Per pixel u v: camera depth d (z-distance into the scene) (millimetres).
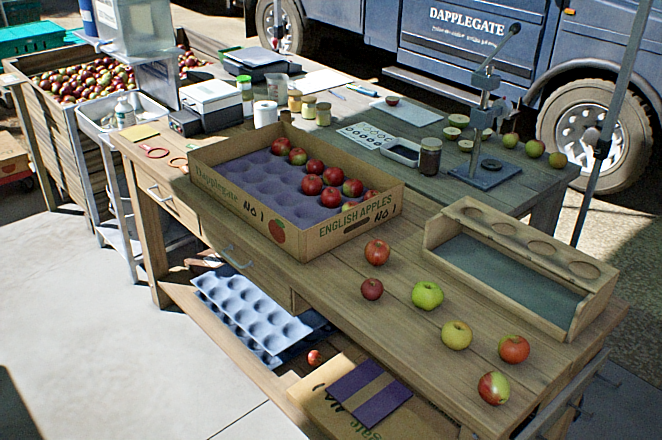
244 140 1976
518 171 1969
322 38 6352
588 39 3188
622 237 3201
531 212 2143
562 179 1956
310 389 2003
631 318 2649
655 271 2947
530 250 1395
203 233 1933
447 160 2052
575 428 2140
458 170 1960
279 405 1999
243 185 1828
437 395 1201
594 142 3427
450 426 1882
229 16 7106
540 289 1445
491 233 1453
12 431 2090
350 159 1842
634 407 2222
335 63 5639
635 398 2259
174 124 2196
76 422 2131
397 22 4186
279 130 2066
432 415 1918
